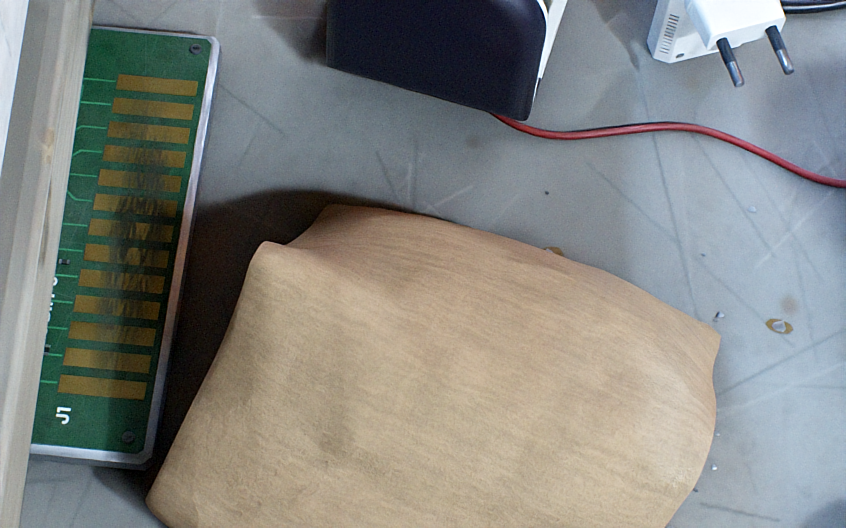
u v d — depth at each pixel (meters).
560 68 0.649
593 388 0.517
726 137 0.635
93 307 0.589
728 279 0.614
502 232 0.621
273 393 0.515
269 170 0.630
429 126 0.638
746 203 0.627
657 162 0.633
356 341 0.510
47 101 0.300
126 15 0.657
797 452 0.587
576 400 0.514
